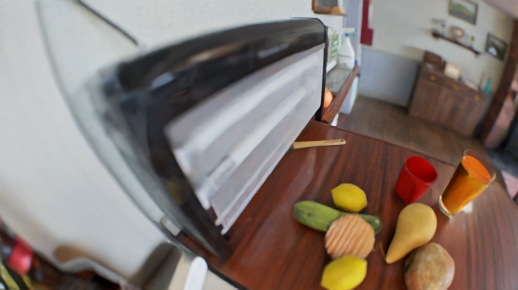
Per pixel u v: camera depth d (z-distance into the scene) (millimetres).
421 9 1708
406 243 254
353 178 424
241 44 185
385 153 479
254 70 222
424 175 343
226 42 169
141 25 173
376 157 470
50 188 109
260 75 233
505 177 1488
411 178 311
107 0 112
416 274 216
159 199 216
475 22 1228
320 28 376
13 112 54
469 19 1279
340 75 962
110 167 206
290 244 323
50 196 109
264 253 314
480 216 287
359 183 412
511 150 1484
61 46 92
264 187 424
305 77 380
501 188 324
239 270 292
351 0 1640
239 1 302
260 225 356
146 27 181
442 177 396
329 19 823
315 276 277
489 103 1823
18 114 60
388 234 313
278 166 469
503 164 1666
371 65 2827
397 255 257
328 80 898
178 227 300
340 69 1054
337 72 1005
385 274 259
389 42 2387
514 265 160
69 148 126
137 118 112
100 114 121
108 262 189
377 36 2429
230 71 186
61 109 106
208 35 157
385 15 2113
